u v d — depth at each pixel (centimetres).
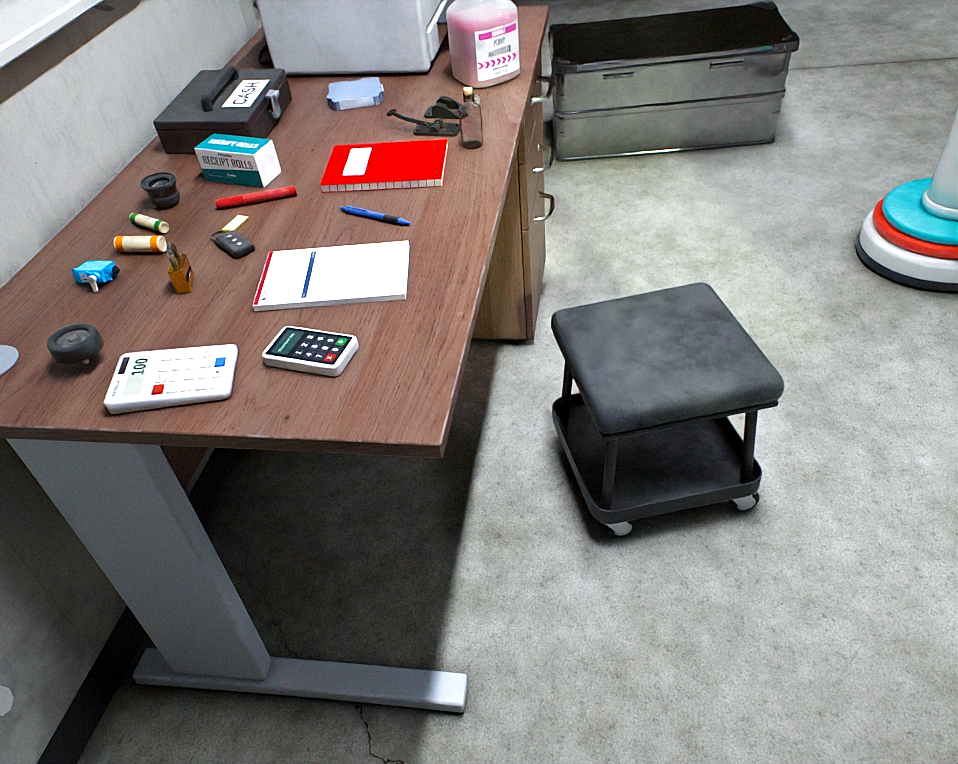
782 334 211.4
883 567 157.3
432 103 159.0
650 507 157.5
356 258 116.9
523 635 152.2
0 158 120.2
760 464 178.8
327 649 153.8
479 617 155.9
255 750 141.1
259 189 137.8
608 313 160.1
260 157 135.7
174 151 150.2
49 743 135.7
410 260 117.1
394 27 163.9
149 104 155.9
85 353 101.0
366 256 117.1
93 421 96.2
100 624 146.9
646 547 164.7
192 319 110.4
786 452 180.9
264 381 99.0
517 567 163.7
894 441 180.8
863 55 337.0
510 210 188.0
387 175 134.8
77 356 100.7
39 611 131.5
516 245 194.5
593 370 147.5
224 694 149.3
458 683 142.1
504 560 165.2
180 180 142.5
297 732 142.6
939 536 161.7
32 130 126.3
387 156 140.2
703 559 161.5
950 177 211.4
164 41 160.7
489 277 202.3
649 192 273.4
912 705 137.8
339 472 188.1
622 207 267.8
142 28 153.7
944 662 142.9
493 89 161.4
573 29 296.6
